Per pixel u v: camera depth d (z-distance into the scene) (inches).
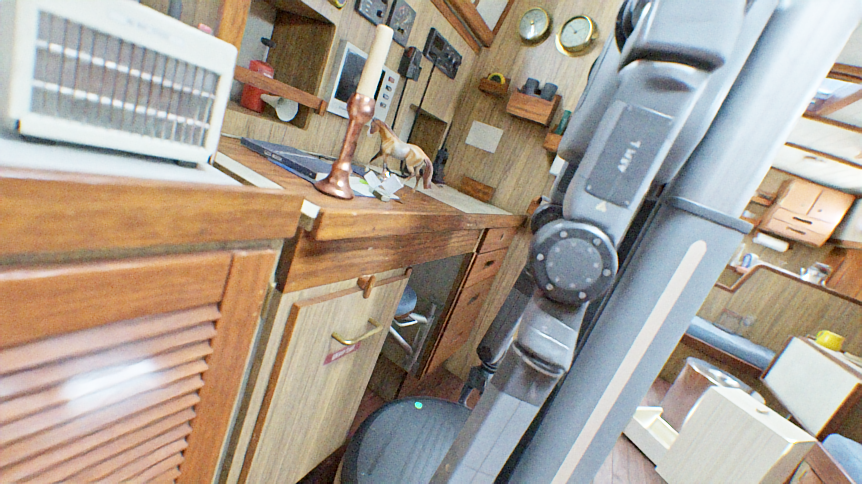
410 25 46.58
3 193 9.34
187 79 17.82
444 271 50.48
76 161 14.94
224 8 20.14
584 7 56.50
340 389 31.24
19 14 12.97
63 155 15.03
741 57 19.84
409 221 27.29
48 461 13.39
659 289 23.51
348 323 27.35
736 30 15.44
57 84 14.66
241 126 34.65
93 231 11.33
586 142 23.55
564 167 35.95
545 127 59.84
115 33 14.98
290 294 21.50
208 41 17.43
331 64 40.06
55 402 12.62
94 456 14.91
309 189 25.28
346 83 41.53
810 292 103.31
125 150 18.55
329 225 19.83
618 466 62.46
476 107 65.34
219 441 20.92
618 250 29.50
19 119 14.02
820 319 102.67
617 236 17.71
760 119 21.27
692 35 15.70
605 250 17.49
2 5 14.61
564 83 58.42
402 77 50.81
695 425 61.61
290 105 40.64
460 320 56.57
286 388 24.21
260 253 17.41
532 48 60.37
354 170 41.22
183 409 18.02
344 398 32.76
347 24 39.52
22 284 10.49
